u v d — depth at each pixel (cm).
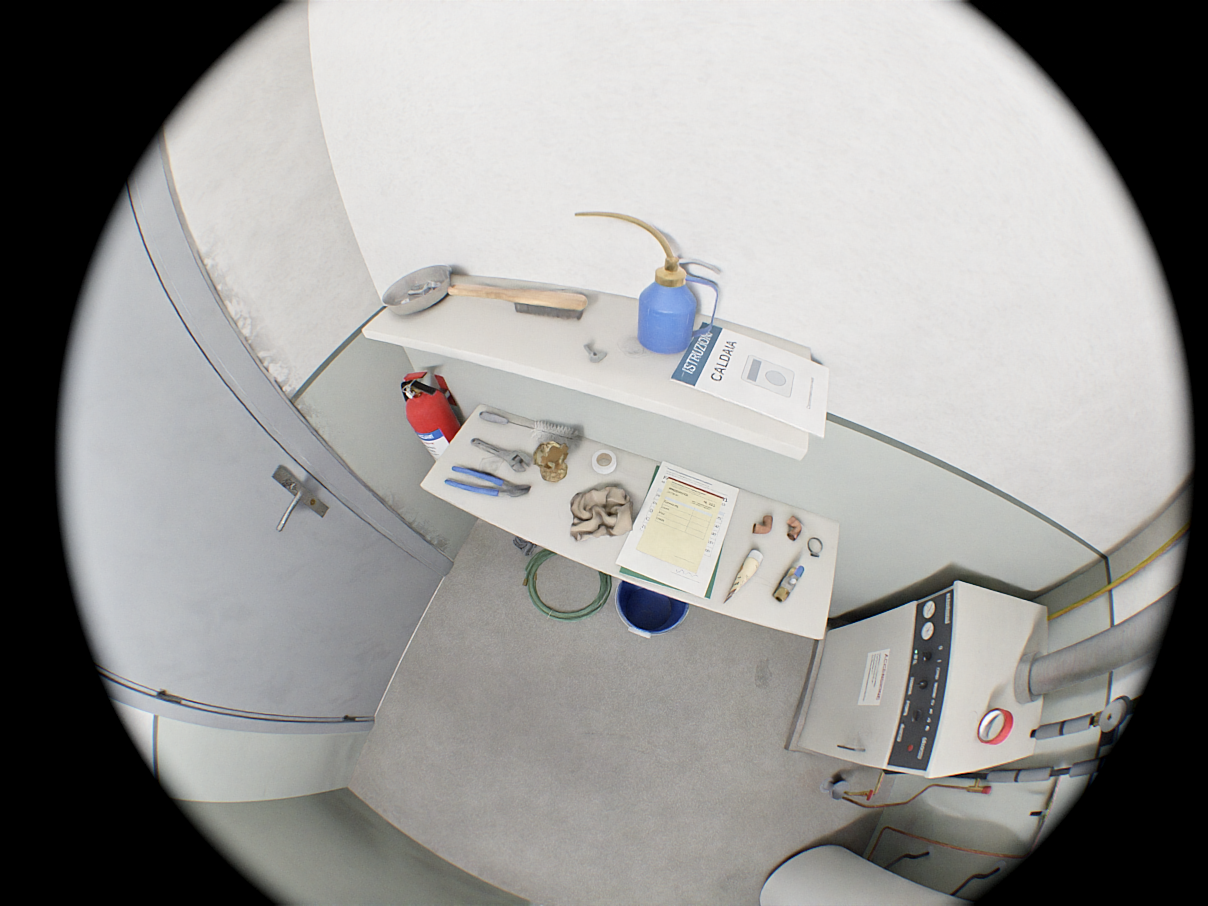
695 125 30.2
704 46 20.3
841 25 11.1
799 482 77.3
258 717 46.7
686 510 83.9
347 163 43.0
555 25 20.3
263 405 53.1
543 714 122.3
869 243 33.3
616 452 94.2
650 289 42.3
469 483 88.3
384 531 109.2
